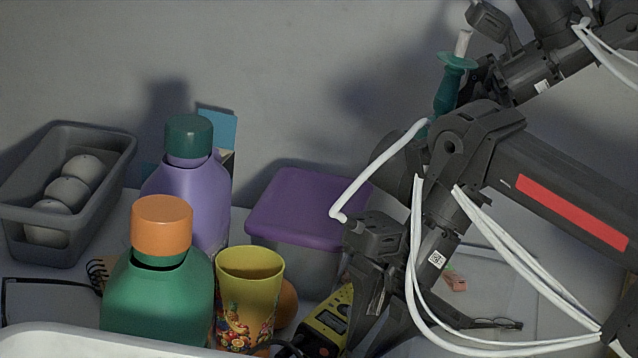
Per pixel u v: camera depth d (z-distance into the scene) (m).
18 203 1.731
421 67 1.798
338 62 1.817
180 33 1.840
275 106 1.864
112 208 1.842
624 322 1.151
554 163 1.193
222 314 1.517
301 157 1.892
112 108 1.912
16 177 1.722
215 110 1.883
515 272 1.799
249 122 1.882
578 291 1.907
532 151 1.204
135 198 1.886
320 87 1.838
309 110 1.857
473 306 1.710
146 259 1.260
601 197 1.159
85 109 1.921
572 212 1.174
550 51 1.447
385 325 1.278
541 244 1.884
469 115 1.225
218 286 1.507
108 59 1.878
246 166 1.914
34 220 1.644
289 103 1.858
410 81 1.810
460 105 1.525
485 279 1.774
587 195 1.160
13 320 1.579
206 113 1.810
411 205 1.299
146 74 1.878
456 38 1.771
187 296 1.257
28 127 1.952
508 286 1.764
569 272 1.896
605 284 1.894
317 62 1.823
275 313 1.531
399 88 1.818
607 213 1.149
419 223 1.250
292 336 1.610
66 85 1.909
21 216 1.645
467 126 1.216
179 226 1.246
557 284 1.219
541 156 1.199
